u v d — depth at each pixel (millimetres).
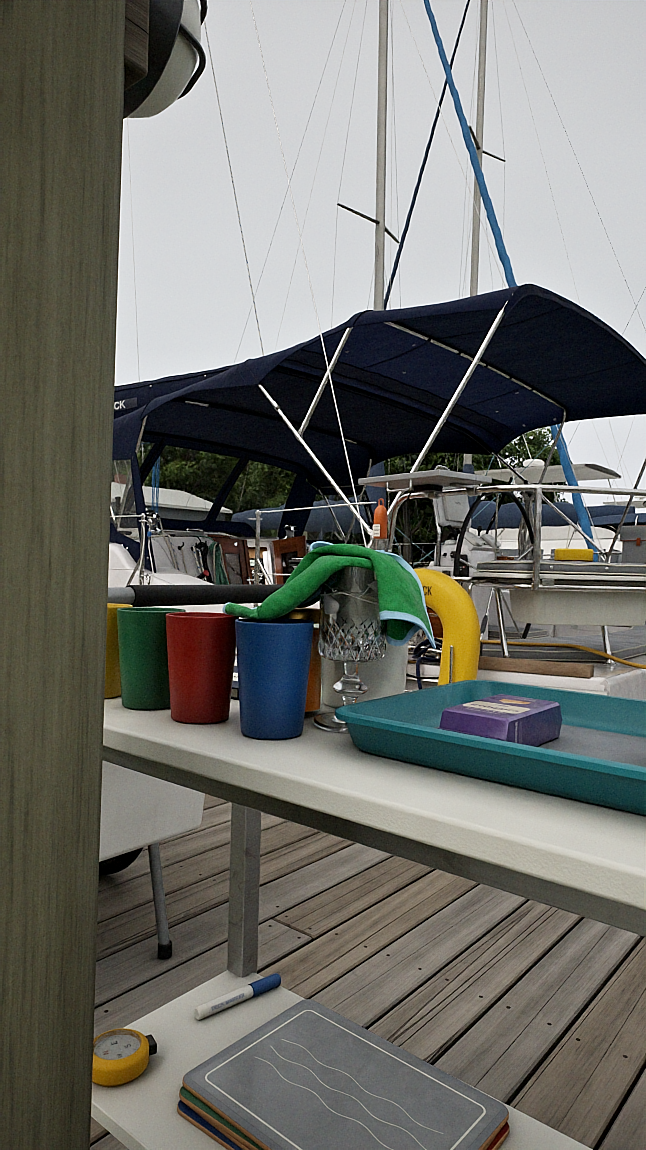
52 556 403
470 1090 789
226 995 959
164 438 6070
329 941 1723
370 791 518
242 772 585
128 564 4815
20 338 382
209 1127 747
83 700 438
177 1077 824
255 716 661
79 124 413
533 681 2761
